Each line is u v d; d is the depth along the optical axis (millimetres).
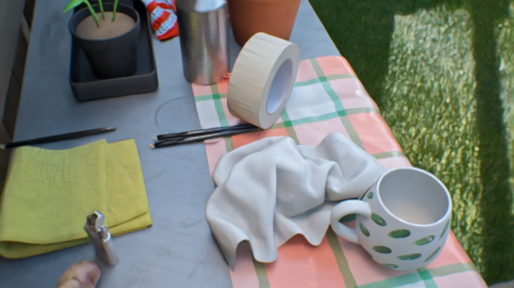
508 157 1824
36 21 830
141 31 811
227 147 632
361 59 2227
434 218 518
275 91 670
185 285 494
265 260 493
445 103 2029
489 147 1843
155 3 808
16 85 905
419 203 531
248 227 506
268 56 580
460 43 2365
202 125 657
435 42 2349
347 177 558
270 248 492
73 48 728
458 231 1587
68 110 674
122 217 539
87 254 516
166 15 826
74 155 599
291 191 516
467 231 1583
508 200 1658
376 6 2591
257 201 491
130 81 681
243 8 713
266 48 587
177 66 753
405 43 2328
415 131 1882
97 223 452
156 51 779
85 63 745
